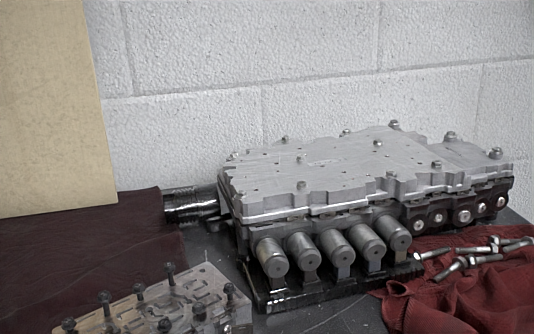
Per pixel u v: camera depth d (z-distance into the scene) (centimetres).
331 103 82.1
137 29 71.2
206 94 77.1
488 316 43.5
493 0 80.7
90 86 67.4
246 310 46.8
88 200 72.2
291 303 49.2
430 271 53.1
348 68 80.2
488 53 84.4
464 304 46.0
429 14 79.4
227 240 62.4
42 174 69.7
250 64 76.6
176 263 58.0
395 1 77.4
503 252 55.6
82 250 61.6
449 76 84.6
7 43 63.7
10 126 66.9
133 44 71.9
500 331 42.3
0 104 65.8
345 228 53.7
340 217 53.0
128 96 74.9
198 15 72.1
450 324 41.2
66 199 71.5
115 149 77.7
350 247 50.0
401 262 53.0
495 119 90.0
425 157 60.7
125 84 74.0
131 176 80.0
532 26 84.0
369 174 56.8
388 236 52.5
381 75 82.0
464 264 53.2
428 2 78.6
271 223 52.5
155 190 76.6
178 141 79.3
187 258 59.1
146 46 72.4
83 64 66.4
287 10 74.5
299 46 77.1
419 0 78.1
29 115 67.0
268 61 77.0
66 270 58.0
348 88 81.6
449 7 79.6
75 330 44.0
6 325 48.4
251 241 52.6
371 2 76.7
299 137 83.4
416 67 82.8
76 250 61.8
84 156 70.1
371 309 49.2
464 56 83.7
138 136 77.6
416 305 42.1
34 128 67.6
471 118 88.9
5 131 67.0
